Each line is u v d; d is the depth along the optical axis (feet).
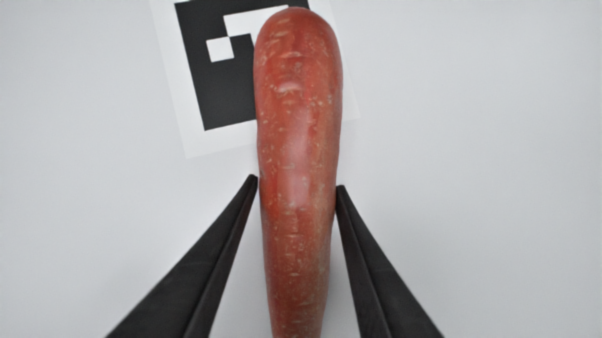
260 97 0.256
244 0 0.374
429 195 0.381
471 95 0.401
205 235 0.183
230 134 0.358
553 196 0.402
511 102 0.407
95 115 0.342
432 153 0.387
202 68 0.361
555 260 0.393
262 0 0.377
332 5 0.389
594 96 0.424
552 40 0.424
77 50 0.346
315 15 0.250
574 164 0.410
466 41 0.407
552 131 0.410
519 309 0.381
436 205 0.381
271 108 0.244
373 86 0.385
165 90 0.354
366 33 0.391
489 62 0.409
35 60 0.340
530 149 0.404
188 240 0.342
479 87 0.403
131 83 0.350
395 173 0.378
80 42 0.347
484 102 0.402
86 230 0.330
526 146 0.404
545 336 0.382
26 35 0.341
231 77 0.364
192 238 0.342
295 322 0.259
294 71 0.233
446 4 0.409
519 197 0.396
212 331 0.336
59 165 0.333
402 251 0.370
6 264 0.318
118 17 0.355
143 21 0.358
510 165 0.398
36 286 0.319
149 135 0.347
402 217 0.374
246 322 0.341
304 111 0.235
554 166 0.406
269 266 0.267
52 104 0.338
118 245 0.333
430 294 0.369
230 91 0.362
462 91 0.400
